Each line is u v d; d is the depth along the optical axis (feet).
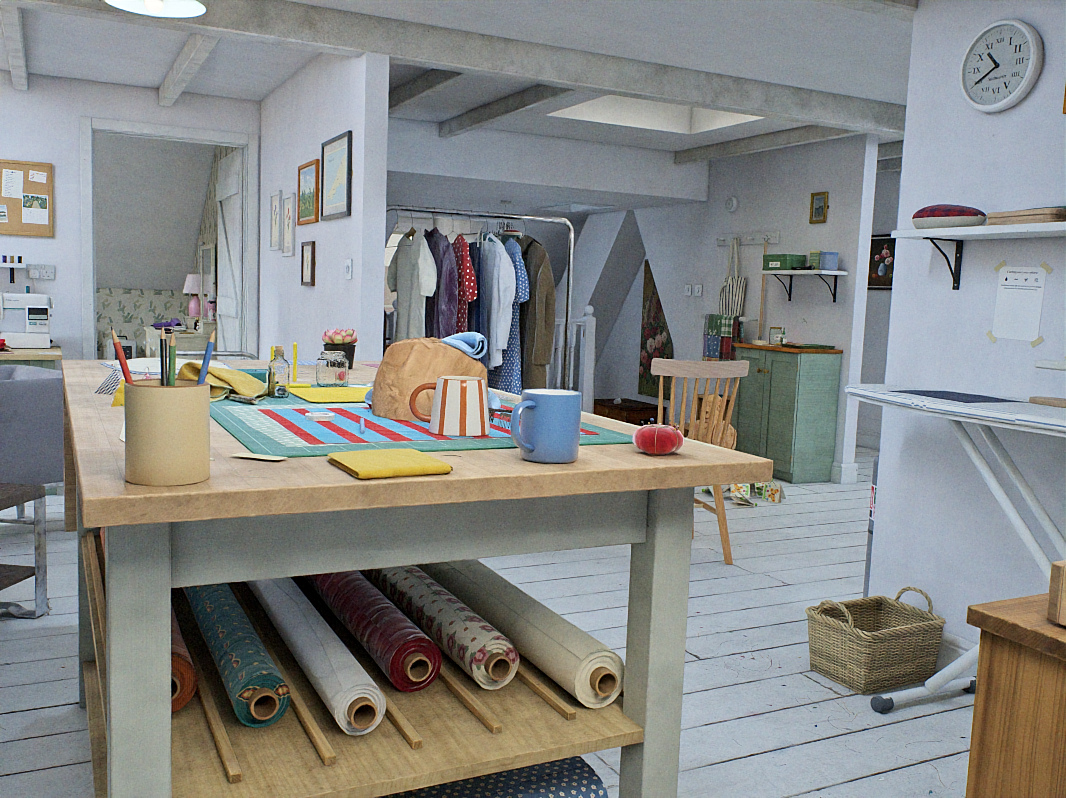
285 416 5.261
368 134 13.067
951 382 9.873
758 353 20.890
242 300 21.408
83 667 8.253
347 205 13.610
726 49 13.942
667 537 4.863
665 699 4.975
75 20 13.724
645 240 26.910
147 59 15.991
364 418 5.303
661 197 24.023
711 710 8.852
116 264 27.775
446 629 5.697
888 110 17.148
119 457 3.951
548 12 12.450
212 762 4.442
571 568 13.279
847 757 8.033
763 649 10.475
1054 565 3.683
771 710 8.902
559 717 5.055
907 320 10.368
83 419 4.962
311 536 4.124
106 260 27.518
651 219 26.628
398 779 4.366
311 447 4.309
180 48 15.144
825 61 14.411
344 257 13.995
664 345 28.294
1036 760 3.690
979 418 7.952
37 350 16.892
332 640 5.320
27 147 17.569
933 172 10.037
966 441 8.581
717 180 23.983
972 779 3.949
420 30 13.204
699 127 20.896
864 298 20.071
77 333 18.285
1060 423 7.295
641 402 28.934
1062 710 3.592
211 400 5.785
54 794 6.991
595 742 4.829
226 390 5.950
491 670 5.419
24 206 17.624
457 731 4.850
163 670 3.832
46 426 12.782
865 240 19.901
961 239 9.611
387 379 5.380
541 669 5.528
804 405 19.995
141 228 26.653
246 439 4.461
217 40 13.303
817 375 20.060
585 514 4.727
